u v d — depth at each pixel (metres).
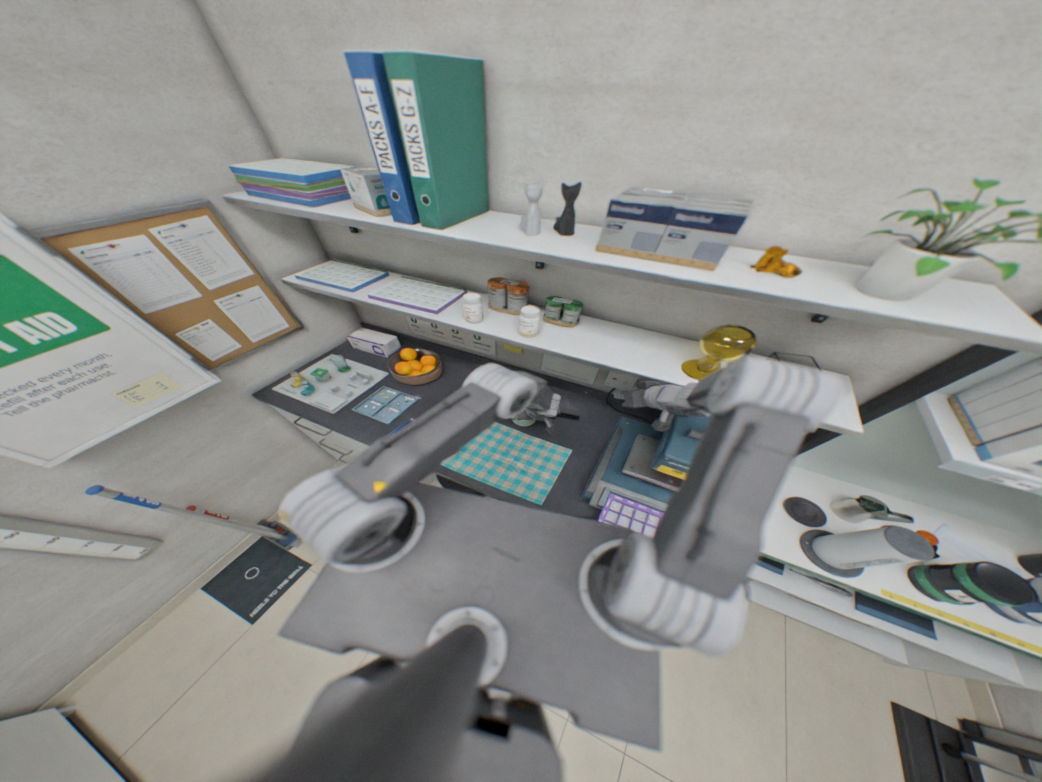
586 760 1.116
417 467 0.387
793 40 0.446
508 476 1.011
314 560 1.562
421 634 0.384
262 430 1.368
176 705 1.191
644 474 0.907
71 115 0.650
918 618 1.071
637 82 0.538
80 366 0.701
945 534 0.950
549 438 1.125
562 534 0.474
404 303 0.974
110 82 0.670
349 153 0.858
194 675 1.252
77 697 1.201
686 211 0.516
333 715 0.096
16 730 0.996
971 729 1.173
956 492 0.928
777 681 1.277
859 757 1.135
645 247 0.586
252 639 1.336
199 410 1.118
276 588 1.468
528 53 0.563
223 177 0.887
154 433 1.036
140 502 0.944
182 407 1.069
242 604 1.421
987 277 0.557
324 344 1.429
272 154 0.955
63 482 0.904
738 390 0.318
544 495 0.966
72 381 0.701
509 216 0.791
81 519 0.980
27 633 1.000
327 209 0.800
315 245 1.189
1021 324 0.461
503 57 0.581
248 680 1.245
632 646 0.379
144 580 1.239
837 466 1.034
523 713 0.326
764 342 0.815
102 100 0.672
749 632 1.391
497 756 0.274
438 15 0.571
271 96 0.818
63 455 0.742
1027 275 0.536
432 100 0.535
